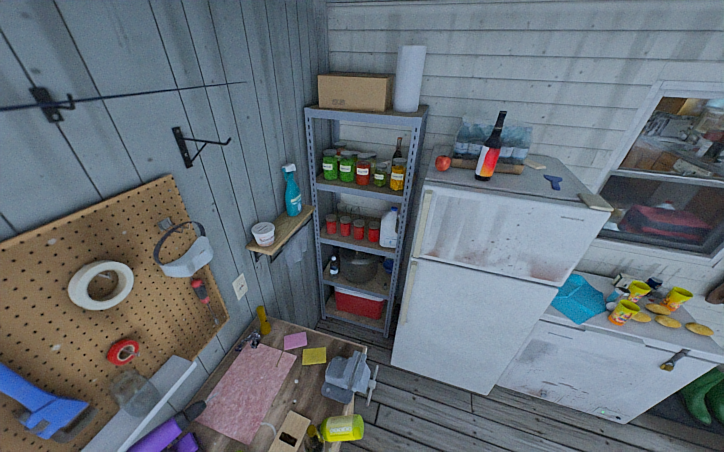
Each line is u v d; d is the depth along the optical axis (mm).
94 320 629
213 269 1002
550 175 1214
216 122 883
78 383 623
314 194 1648
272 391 1045
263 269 1335
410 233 2068
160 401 742
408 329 1632
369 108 1335
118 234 643
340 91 1323
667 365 1348
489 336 1447
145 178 700
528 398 1862
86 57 542
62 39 504
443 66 1419
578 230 996
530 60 1299
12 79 456
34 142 496
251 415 975
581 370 1572
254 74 1008
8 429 522
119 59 595
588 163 1450
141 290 725
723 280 1557
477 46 1329
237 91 944
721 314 1670
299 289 1820
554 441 1655
